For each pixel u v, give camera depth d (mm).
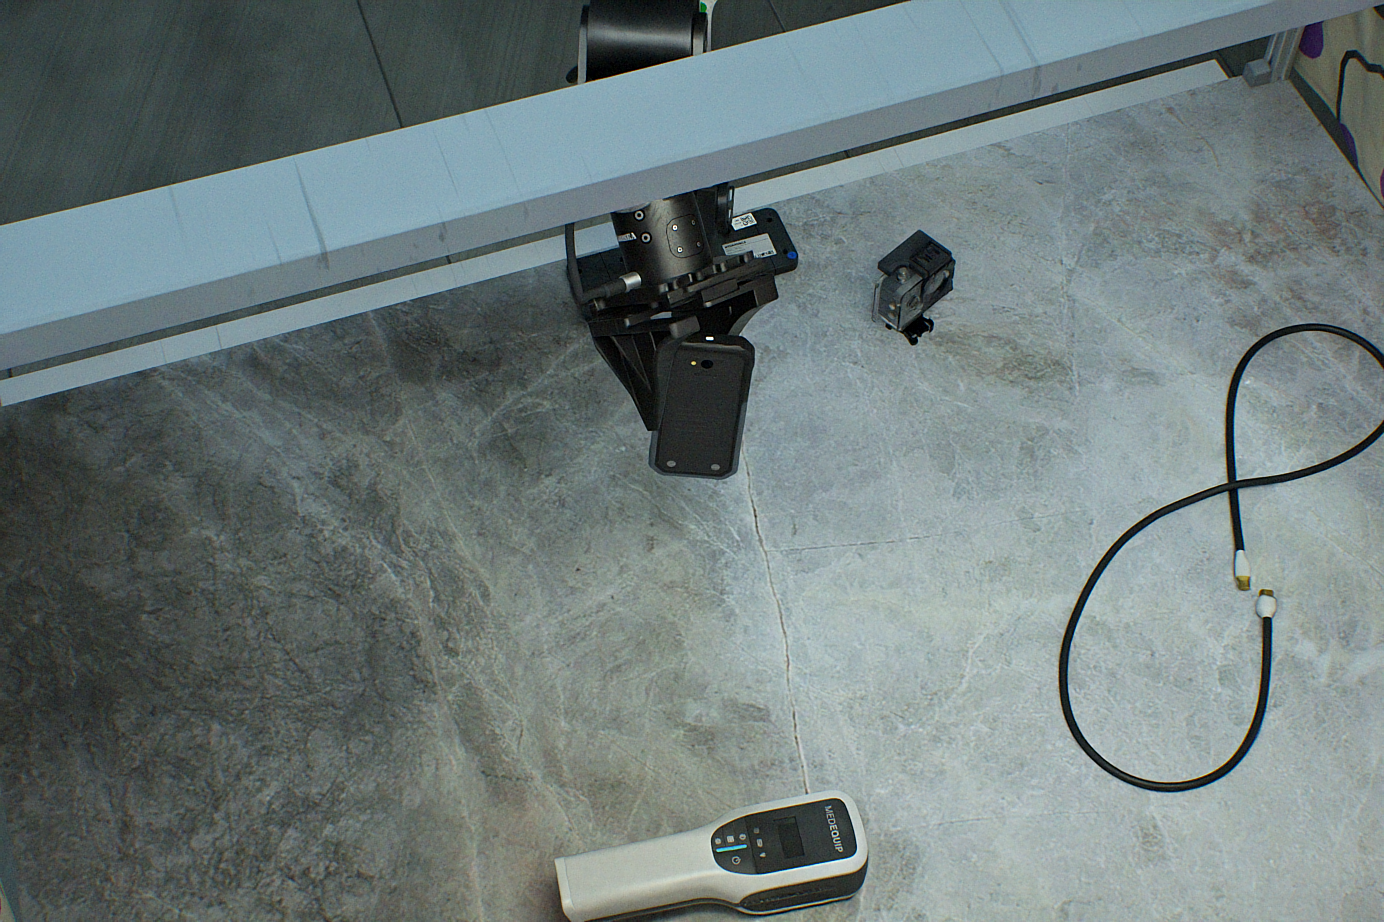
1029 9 588
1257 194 1897
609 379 1776
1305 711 1590
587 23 1321
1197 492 1707
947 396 1765
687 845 1461
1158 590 1653
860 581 1658
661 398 1384
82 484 1714
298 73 3108
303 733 1580
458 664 1614
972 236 1870
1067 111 1963
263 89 3089
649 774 1559
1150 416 1752
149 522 1692
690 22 1307
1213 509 1698
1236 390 1761
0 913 1456
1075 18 586
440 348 1796
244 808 1545
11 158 3007
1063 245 1863
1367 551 1674
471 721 1586
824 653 1619
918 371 1781
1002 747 1572
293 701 1596
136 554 1674
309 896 1504
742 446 1735
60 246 538
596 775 1559
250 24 3168
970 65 576
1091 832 1532
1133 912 1496
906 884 1508
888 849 1524
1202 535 1683
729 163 565
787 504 1701
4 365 532
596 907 1443
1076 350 1794
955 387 1771
